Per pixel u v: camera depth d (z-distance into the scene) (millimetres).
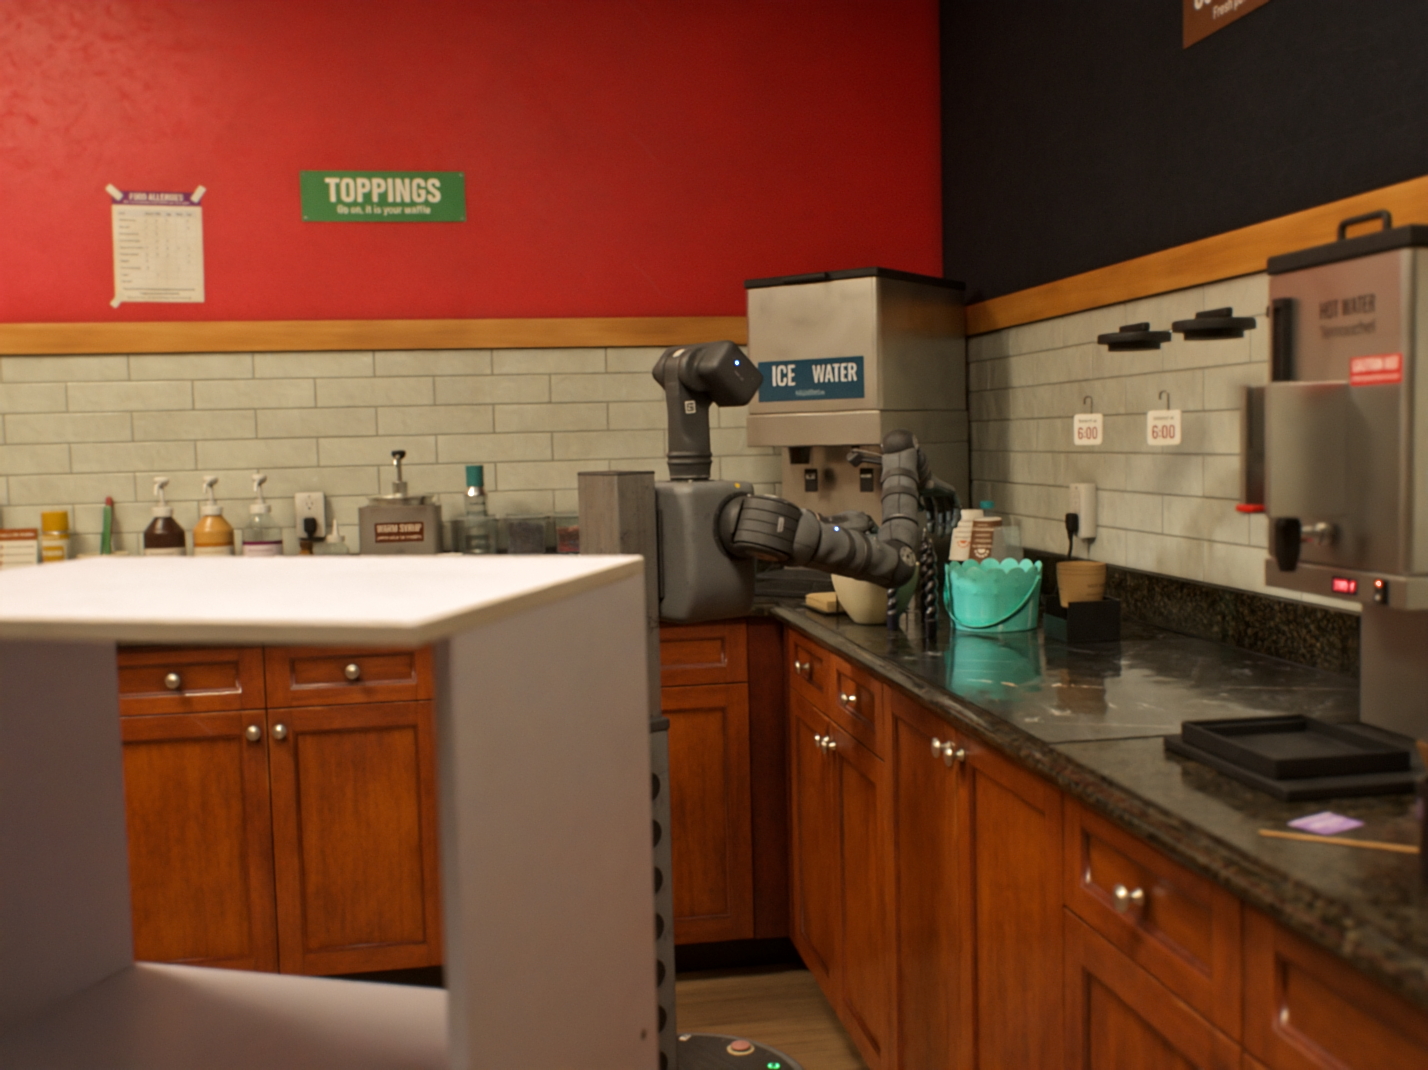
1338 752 1534
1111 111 2812
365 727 3084
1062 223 3068
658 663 2148
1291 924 1129
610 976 1173
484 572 1147
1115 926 1522
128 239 3509
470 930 909
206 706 3022
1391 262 1410
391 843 3117
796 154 3786
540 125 3664
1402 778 1431
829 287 3261
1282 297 1586
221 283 3555
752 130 3761
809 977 3288
